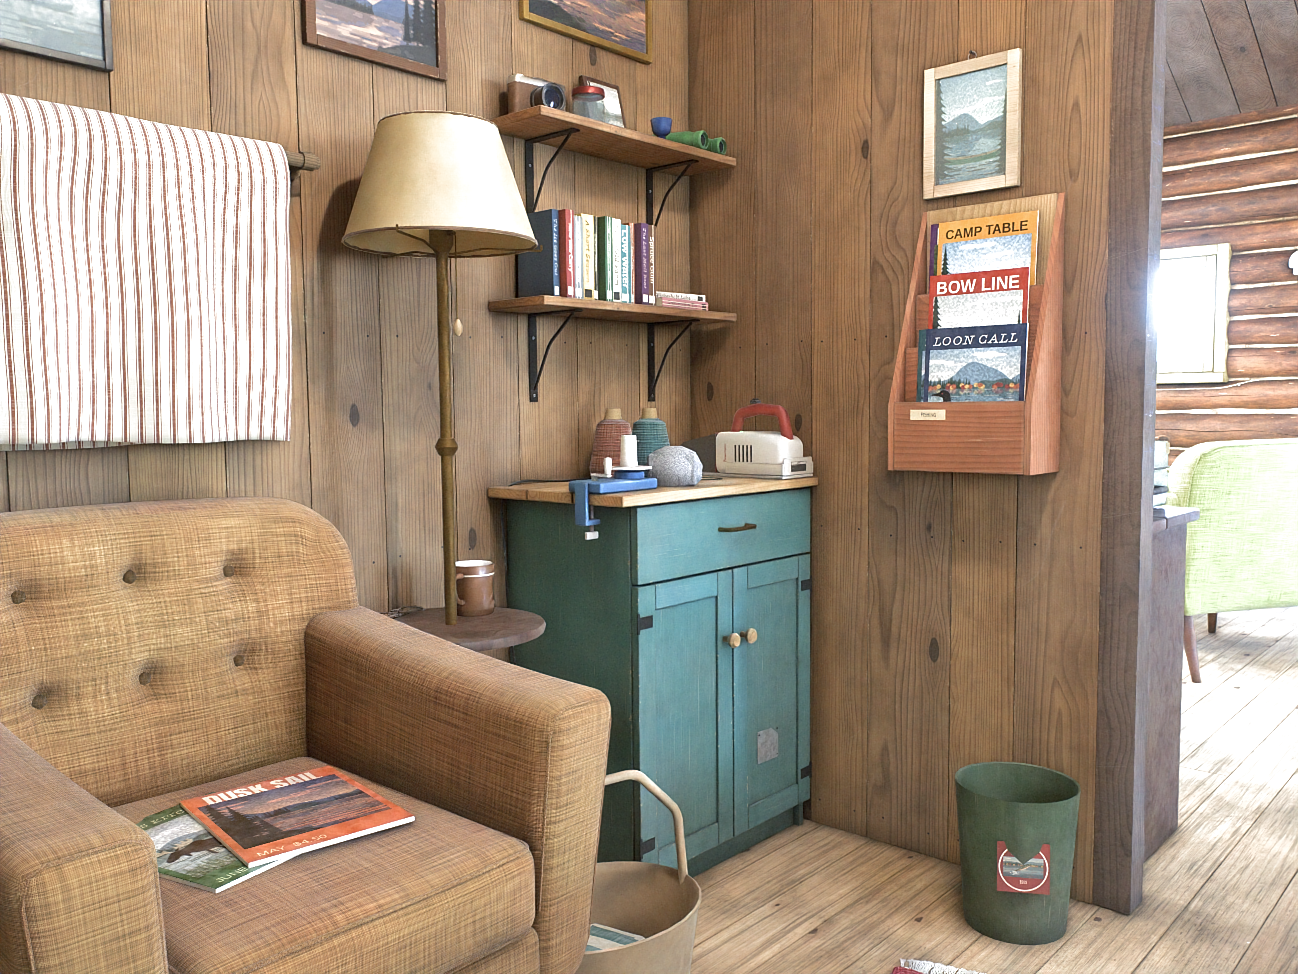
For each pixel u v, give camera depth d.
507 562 2.238
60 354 1.470
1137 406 1.955
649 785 1.743
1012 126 2.059
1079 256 2.006
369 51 1.917
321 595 1.694
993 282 2.064
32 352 1.440
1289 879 2.175
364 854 1.241
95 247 1.524
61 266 1.473
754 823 2.306
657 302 2.355
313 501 1.893
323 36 1.848
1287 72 5.249
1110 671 2.019
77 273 1.502
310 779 1.473
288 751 1.642
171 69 1.672
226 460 1.769
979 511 2.174
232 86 1.747
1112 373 1.981
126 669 1.483
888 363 2.289
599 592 2.055
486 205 1.713
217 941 1.047
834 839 2.399
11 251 1.427
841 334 2.362
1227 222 5.712
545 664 2.174
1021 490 2.112
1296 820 2.480
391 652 1.539
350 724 1.582
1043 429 1.992
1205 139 5.720
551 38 2.263
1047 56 2.021
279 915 1.096
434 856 1.241
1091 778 2.057
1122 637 2.000
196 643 1.552
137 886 0.932
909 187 2.229
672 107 2.562
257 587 1.637
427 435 2.070
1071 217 2.011
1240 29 5.078
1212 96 5.539
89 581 1.463
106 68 1.586
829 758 2.459
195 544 1.576
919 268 2.187
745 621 2.247
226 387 1.674
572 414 2.360
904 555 2.294
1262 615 4.846
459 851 1.256
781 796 2.380
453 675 1.447
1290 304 5.506
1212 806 2.571
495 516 2.208
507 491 2.141
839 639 2.419
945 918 2.025
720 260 2.573
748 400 2.545
